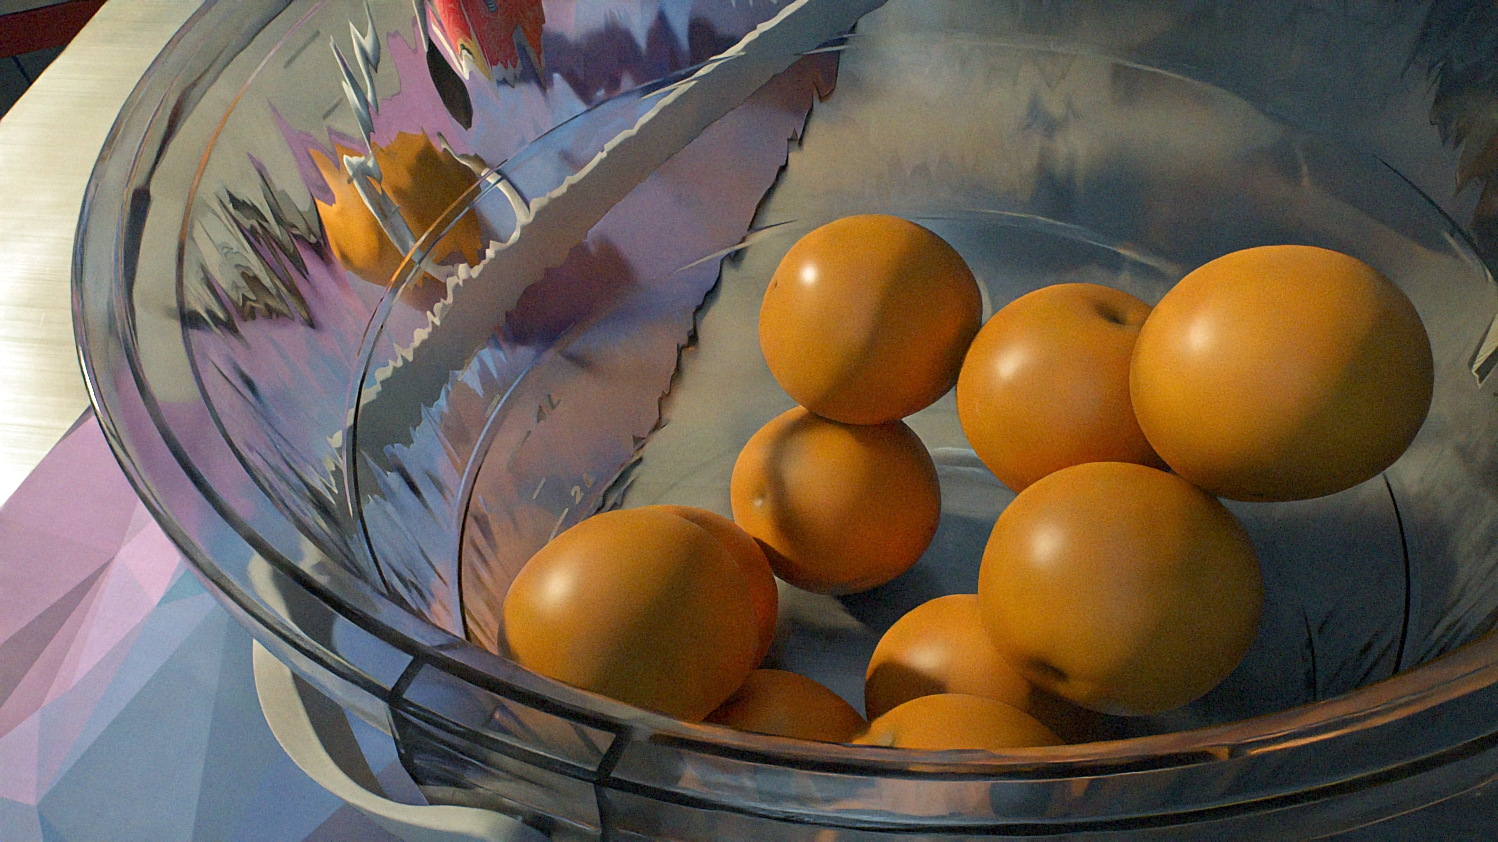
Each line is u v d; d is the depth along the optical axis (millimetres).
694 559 349
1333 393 307
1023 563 338
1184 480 347
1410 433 319
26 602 508
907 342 398
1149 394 333
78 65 759
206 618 496
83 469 550
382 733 459
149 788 452
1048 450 374
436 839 194
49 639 496
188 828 442
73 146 707
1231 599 328
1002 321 391
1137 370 339
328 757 227
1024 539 340
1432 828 411
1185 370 321
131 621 498
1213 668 331
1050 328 377
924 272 401
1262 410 311
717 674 346
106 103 731
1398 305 316
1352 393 307
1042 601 332
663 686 338
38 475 550
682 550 350
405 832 204
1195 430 323
